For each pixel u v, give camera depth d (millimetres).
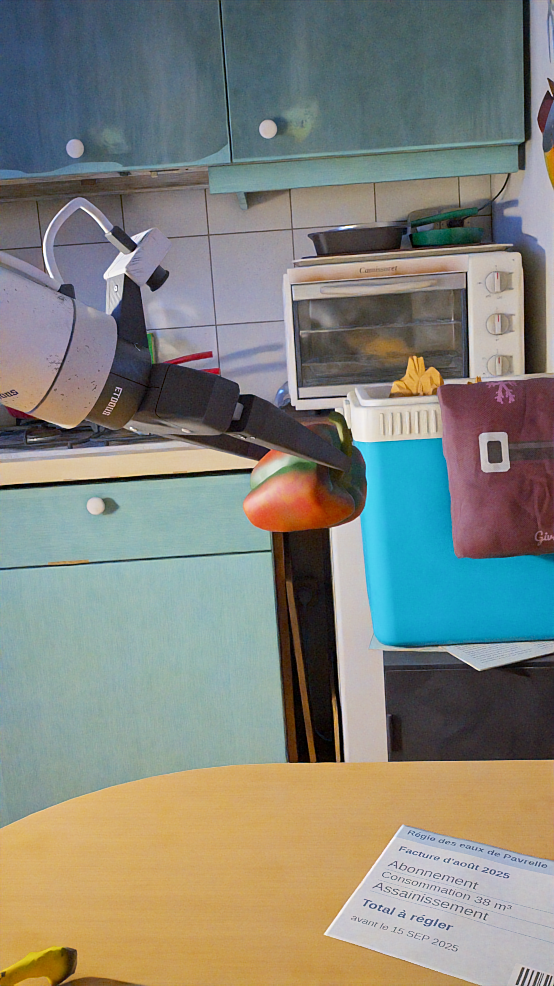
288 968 430
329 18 1673
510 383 1090
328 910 470
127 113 1704
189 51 1683
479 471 1065
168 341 2125
